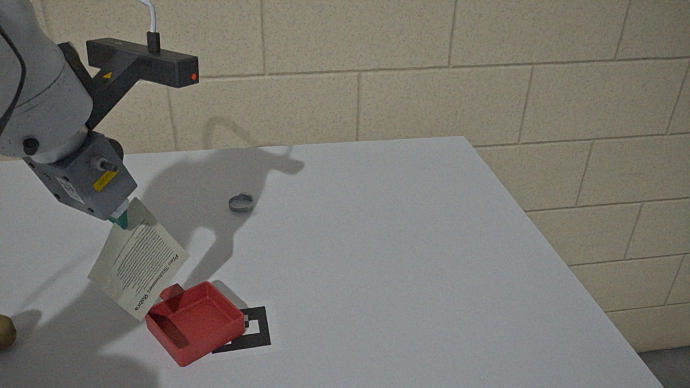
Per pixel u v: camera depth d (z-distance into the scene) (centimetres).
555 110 138.7
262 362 70.0
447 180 109.6
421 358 71.1
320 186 106.8
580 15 127.2
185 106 122.3
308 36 119.2
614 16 128.7
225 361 70.1
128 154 116.4
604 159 148.8
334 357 70.9
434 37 124.0
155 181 107.3
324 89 125.7
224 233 93.3
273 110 126.2
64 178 49.5
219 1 112.6
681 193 159.5
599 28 129.6
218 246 90.2
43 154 48.4
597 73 135.4
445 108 133.2
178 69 52.6
